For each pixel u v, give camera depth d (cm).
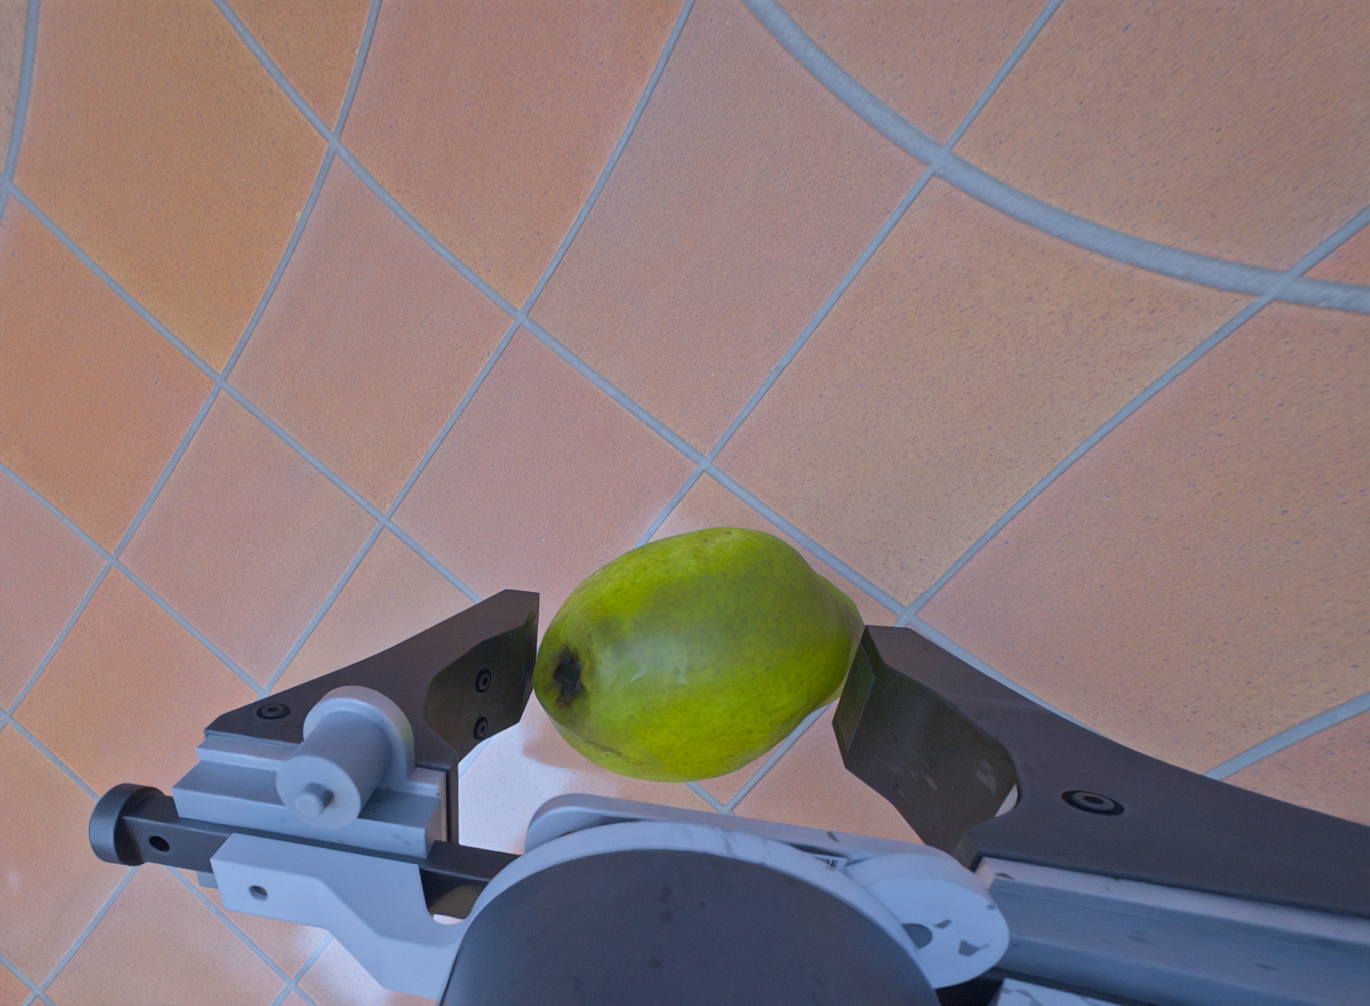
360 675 13.3
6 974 32.8
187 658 29.8
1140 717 22.5
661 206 24.6
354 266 27.0
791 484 24.1
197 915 30.5
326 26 26.7
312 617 28.4
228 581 29.1
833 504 23.8
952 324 23.0
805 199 23.7
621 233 24.9
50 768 31.6
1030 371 22.6
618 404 25.2
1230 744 22.3
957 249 22.9
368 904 9.6
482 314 26.1
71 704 31.2
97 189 29.0
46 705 31.5
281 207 27.5
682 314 24.6
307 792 9.3
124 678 30.5
